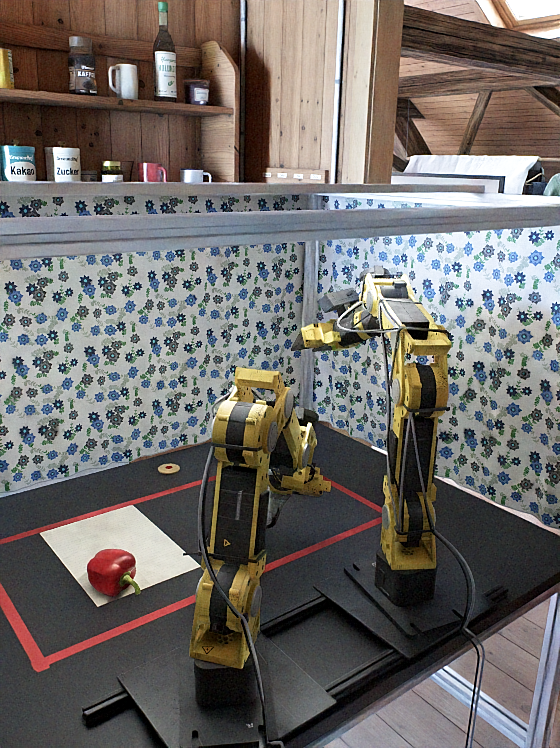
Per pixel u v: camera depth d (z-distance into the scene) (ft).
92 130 7.142
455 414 5.304
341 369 6.299
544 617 7.490
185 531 4.599
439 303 5.243
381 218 2.467
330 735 3.187
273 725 2.879
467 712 6.150
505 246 4.685
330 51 6.783
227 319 5.903
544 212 3.111
